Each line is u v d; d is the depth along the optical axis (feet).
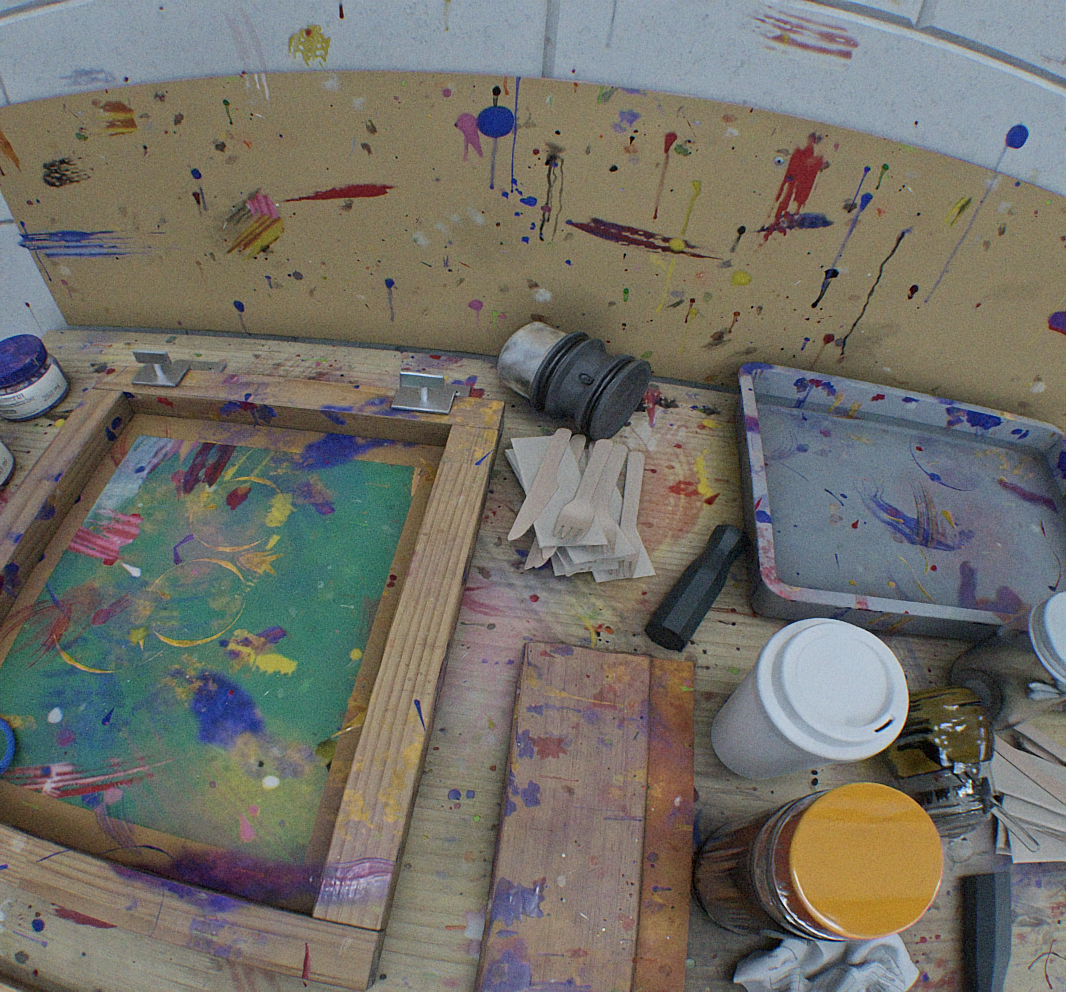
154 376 1.919
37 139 1.575
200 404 1.914
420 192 1.695
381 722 1.314
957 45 1.061
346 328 2.185
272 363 2.172
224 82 1.428
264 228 1.853
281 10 1.258
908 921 0.758
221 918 1.052
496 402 1.897
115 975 1.047
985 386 1.912
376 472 1.867
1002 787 1.258
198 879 1.186
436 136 1.538
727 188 1.542
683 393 2.142
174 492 1.801
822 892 0.794
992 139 1.232
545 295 1.955
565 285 1.911
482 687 1.501
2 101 1.463
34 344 1.903
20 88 1.423
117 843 1.214
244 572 1.649
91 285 2.115
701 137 1.431
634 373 1.839
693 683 1.473
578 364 1.832
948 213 1.439
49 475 1.684
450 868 1.249
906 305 1.728
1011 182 1.302
